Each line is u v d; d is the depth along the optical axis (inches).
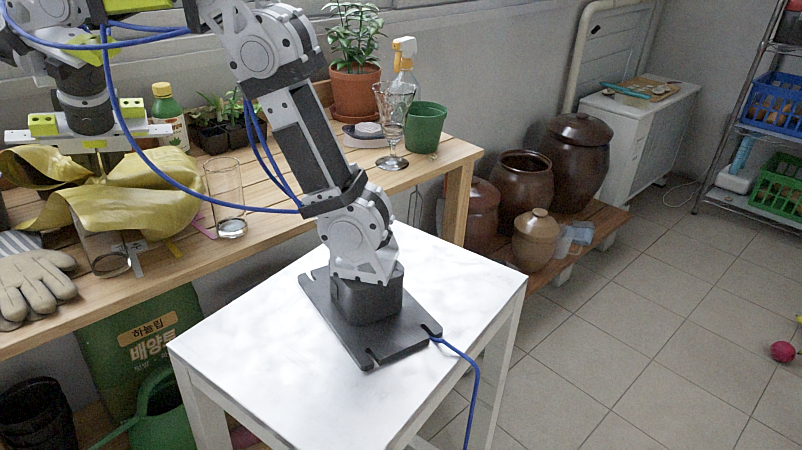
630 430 57.24
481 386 36.23
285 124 22.12
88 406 48.20
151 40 20.12
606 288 78.88
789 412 60.17
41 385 42.35
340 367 24.60
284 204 35.73
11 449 44.21
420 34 59.87
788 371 65.67
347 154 43.24
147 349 44.01
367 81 47.23
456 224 47.94
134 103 27.90
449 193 47.04
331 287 27.51
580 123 78.78
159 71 41.17
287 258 59.93
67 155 27.60
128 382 43.91
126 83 39.82
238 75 21.42
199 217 33.71
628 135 87.55
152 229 26.79
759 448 55.90
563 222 83.23
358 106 48.55
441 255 32.85
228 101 45.39
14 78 35.12
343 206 23.25
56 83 24.45
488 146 80.50
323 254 32.45
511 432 56.44
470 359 25.21
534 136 89.68
